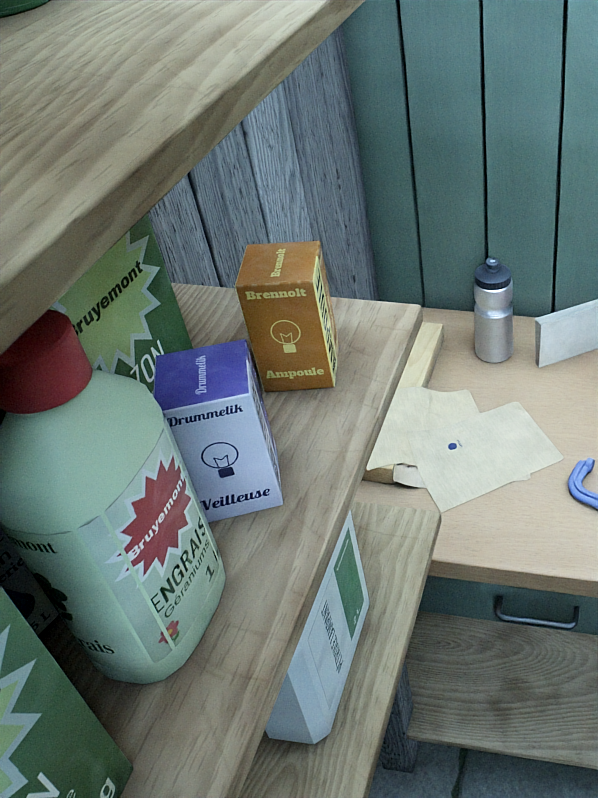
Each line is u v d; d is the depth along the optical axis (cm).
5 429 36.6
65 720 37.1
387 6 125.0
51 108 33.5
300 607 51.6
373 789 170.1
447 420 134.9
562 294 155.6
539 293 156.3
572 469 126.5
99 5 45.4
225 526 56.6
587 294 154.7
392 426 127.9
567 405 138.2
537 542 115.3
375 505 99.5
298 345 64.8
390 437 126.1
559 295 155.9
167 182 31.5
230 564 54.0
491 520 118.5
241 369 52.7
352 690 80.6
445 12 124.2
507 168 139.9
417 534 95.9
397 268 157.8
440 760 174.8
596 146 134.6
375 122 138.1
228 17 43.5
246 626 50.3
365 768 74.6
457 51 127.8
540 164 138.4
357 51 130.4
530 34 124.3
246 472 54.9
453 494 122.3
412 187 145.5
